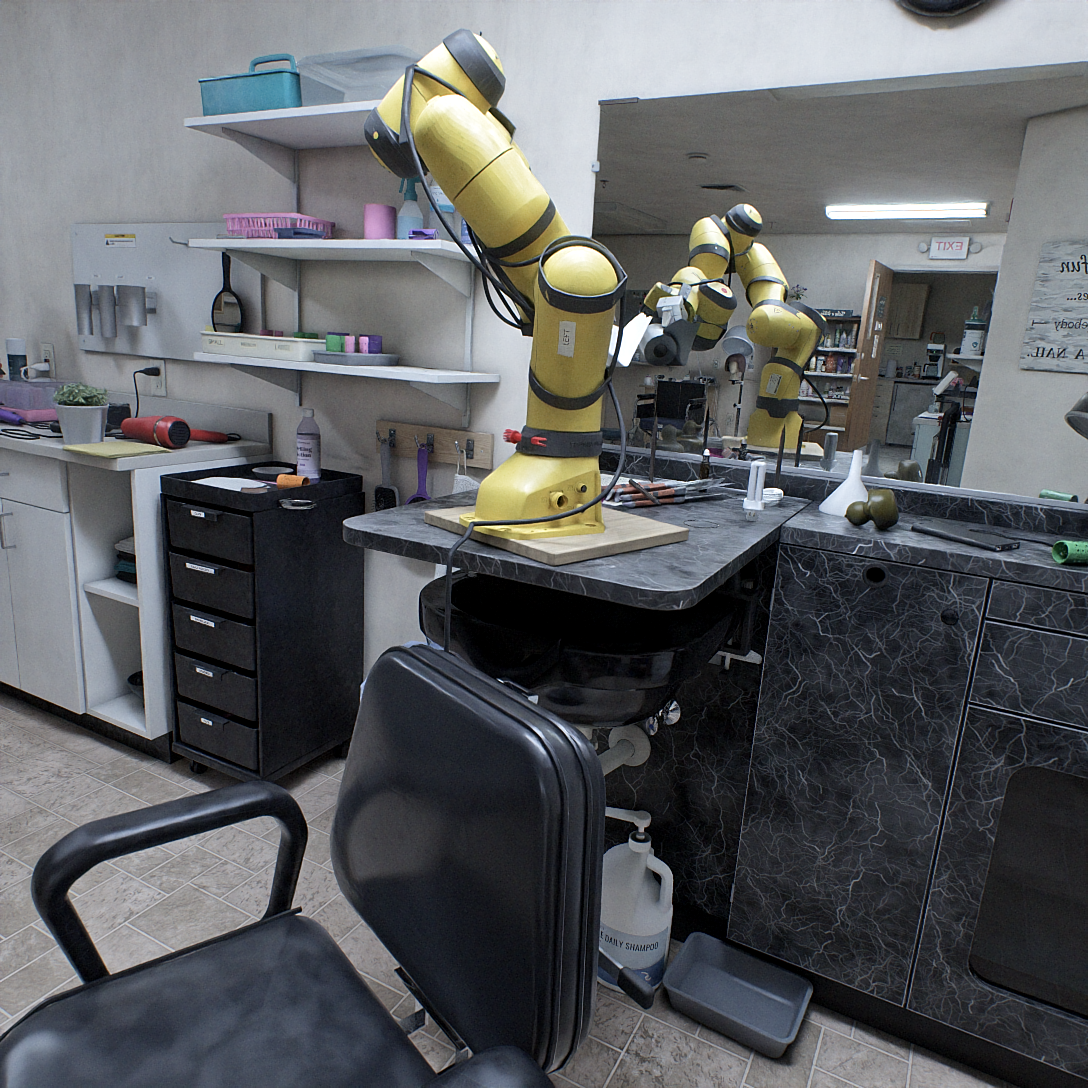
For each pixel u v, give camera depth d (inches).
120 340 103.81
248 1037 33.42
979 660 50.69
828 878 58.01
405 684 36.59
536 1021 29.73
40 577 90.08
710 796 63.73
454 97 41.36
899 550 51.61
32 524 88.91
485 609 58.26
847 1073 56.53
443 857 33.29
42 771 87.05
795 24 61.54
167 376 101.81
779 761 58.13
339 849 40.61
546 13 70.46
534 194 42.35
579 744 31.77
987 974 56.26
